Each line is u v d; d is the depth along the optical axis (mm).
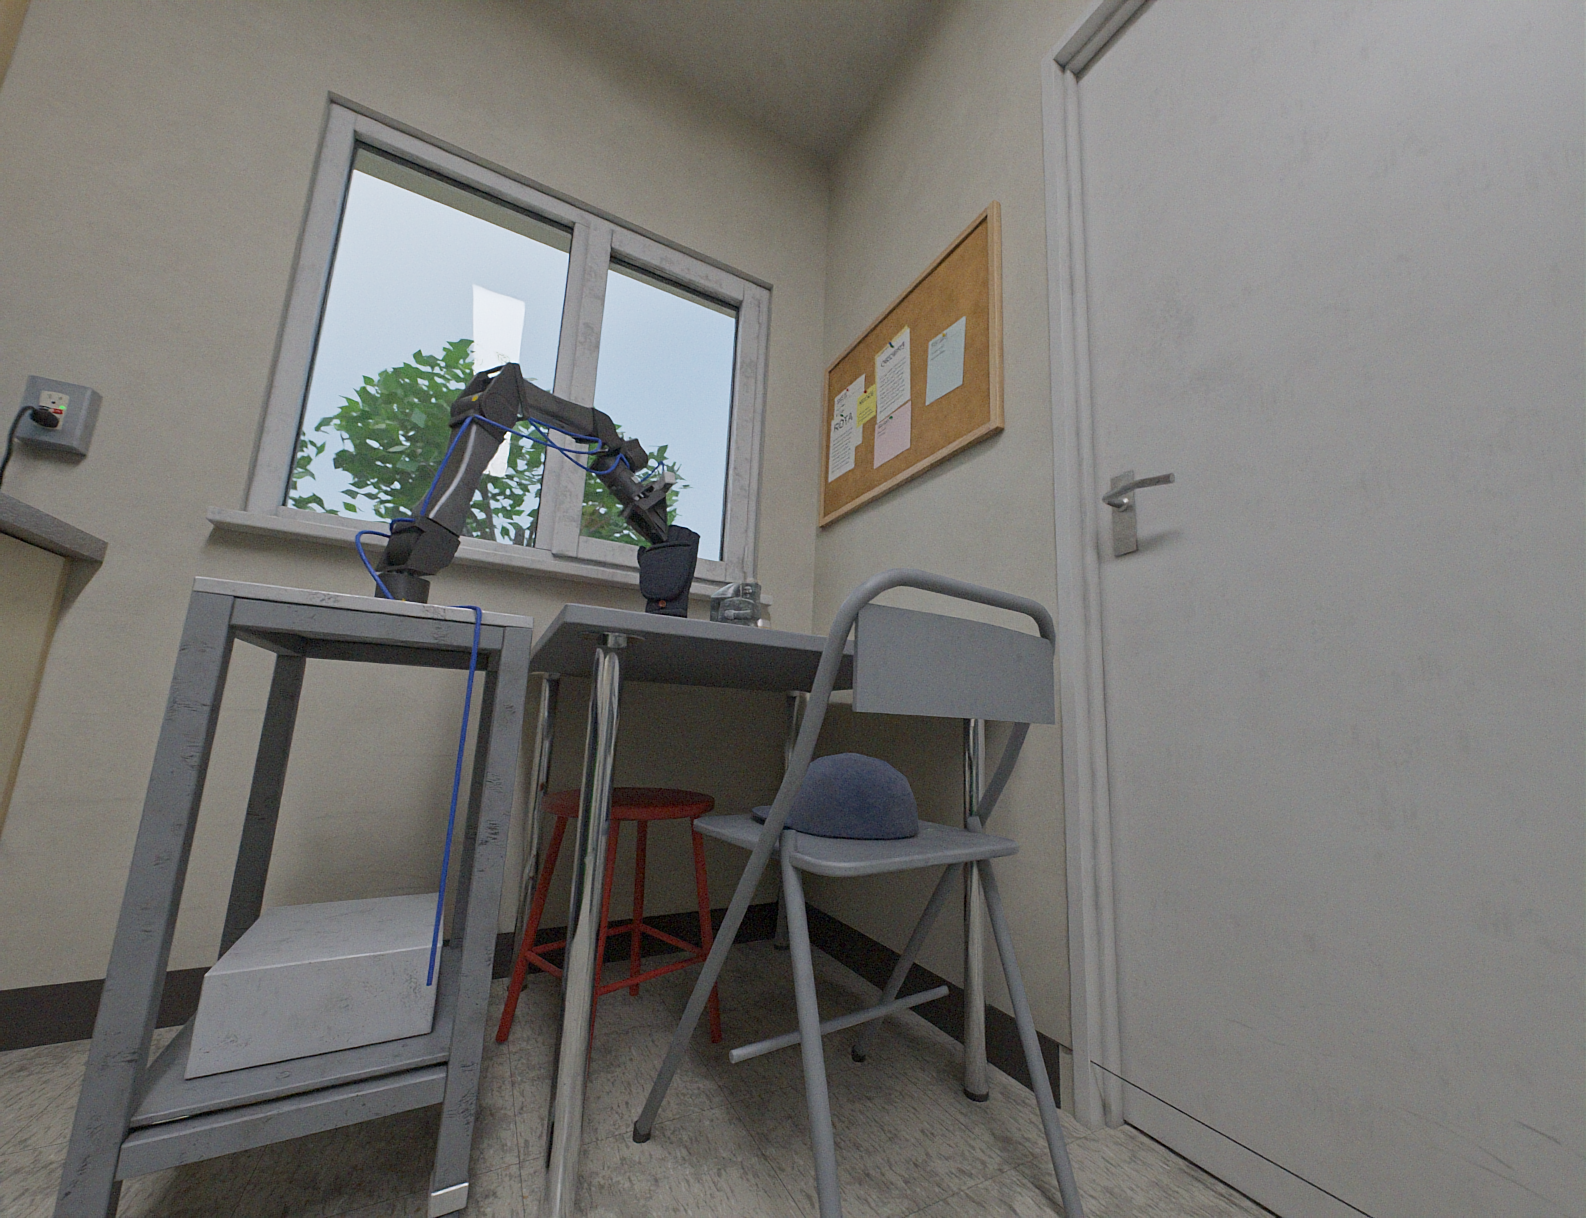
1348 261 805
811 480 1978
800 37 1802
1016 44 1365
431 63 1558
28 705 1061
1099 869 985
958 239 1431
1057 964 1001
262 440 1308
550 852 1140
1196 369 970
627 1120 895
